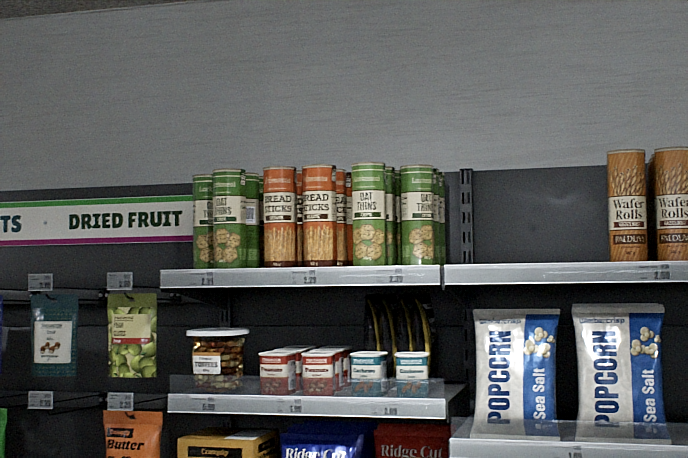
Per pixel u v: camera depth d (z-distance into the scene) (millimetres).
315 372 2152
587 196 2354
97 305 2694
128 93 2744
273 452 2283
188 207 2625
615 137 2387
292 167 2155
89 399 2646
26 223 2755
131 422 2336
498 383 2021
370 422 2350
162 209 2645
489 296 2408
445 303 2437
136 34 2744
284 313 2548
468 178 2473
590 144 2402
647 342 1968
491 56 2475
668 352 2292
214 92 2675
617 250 1942
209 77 2680
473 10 2492
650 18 2376
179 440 2216
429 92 2515
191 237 2620
